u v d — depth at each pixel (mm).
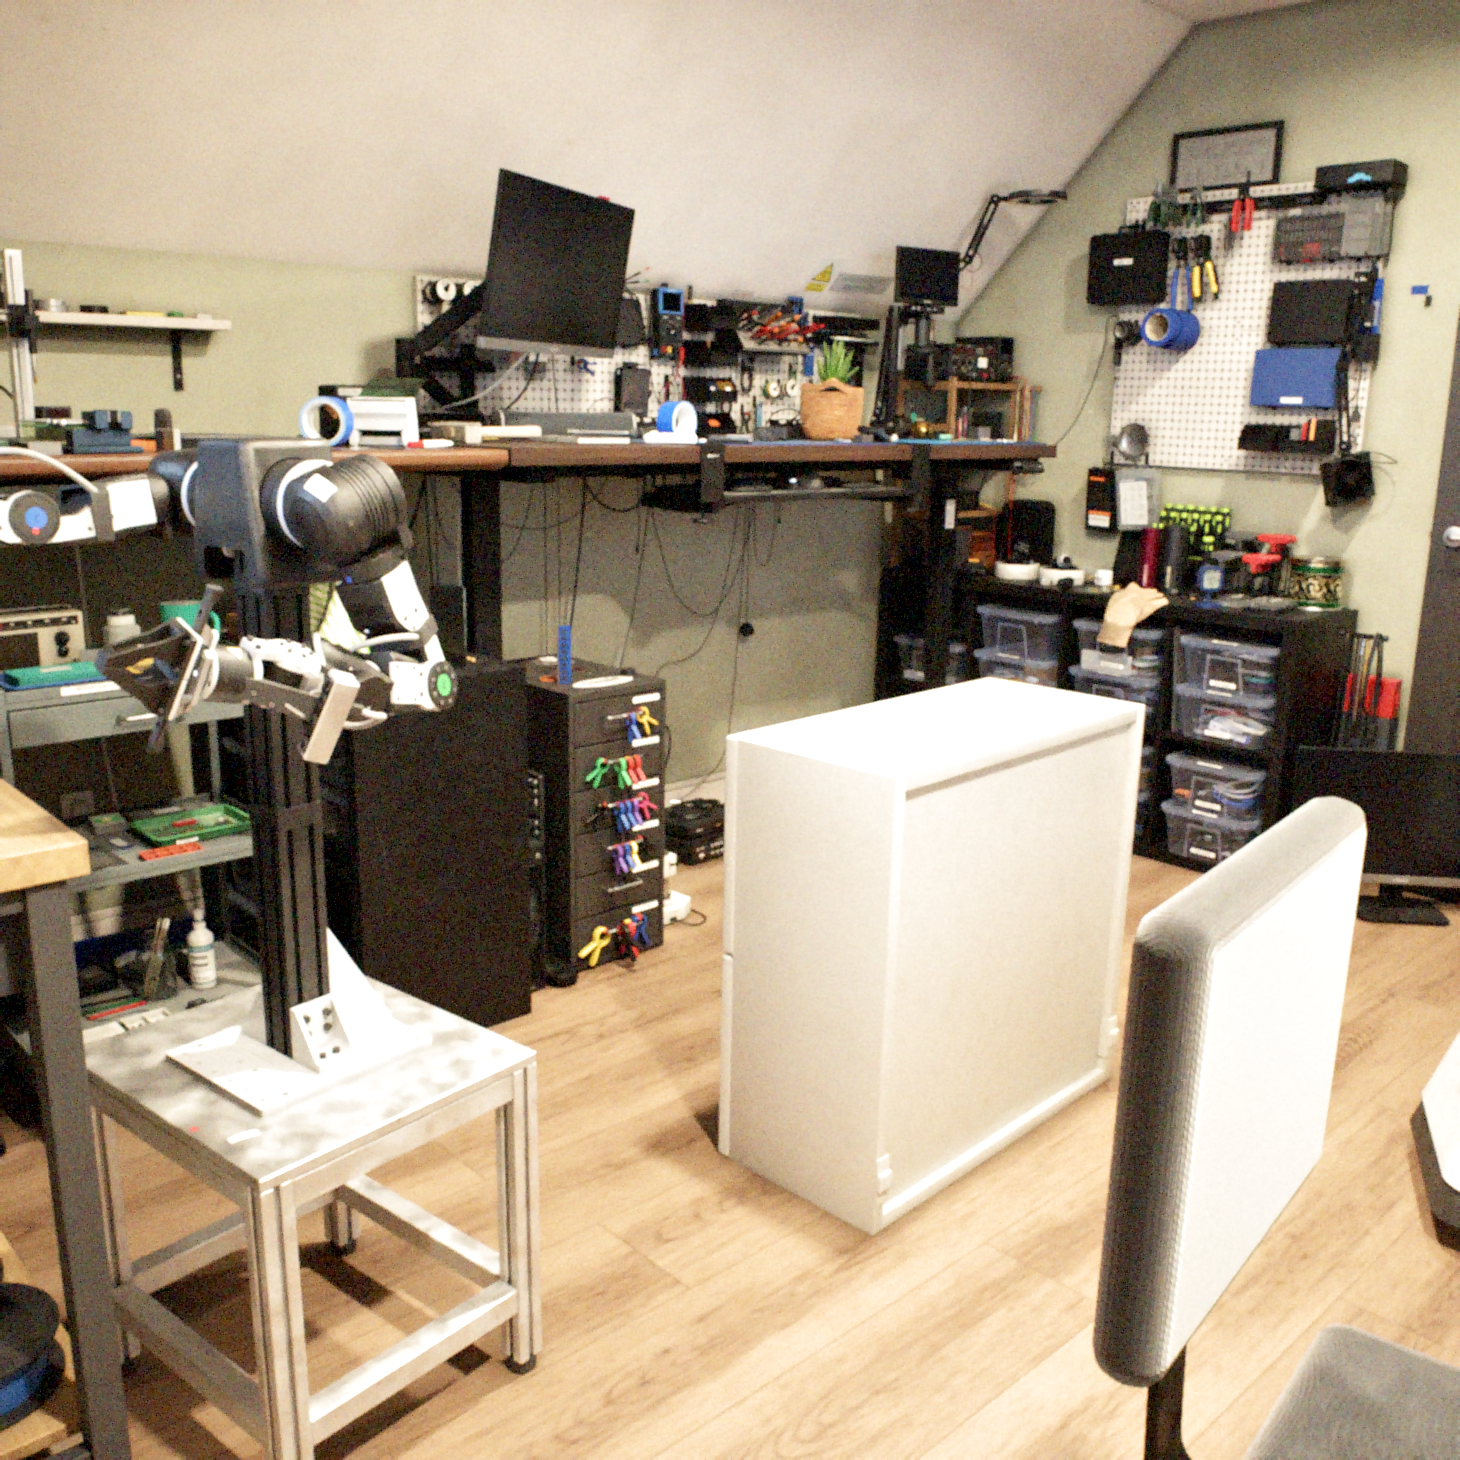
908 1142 2221
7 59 2389
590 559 3849
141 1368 1816
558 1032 2843
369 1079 1658
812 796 2105
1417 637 3661
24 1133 2394
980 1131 2388
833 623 4599
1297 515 3967
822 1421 1754
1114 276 4190
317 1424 1551
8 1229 2113
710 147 3447
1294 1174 1114
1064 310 4436
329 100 2791
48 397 2802
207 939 2629
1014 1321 1957
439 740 2645
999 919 2305
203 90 2632
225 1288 1990
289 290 3113
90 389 2856
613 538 3892
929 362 4325
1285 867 967
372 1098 1613
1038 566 4391
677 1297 1998
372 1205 1984
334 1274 2031
